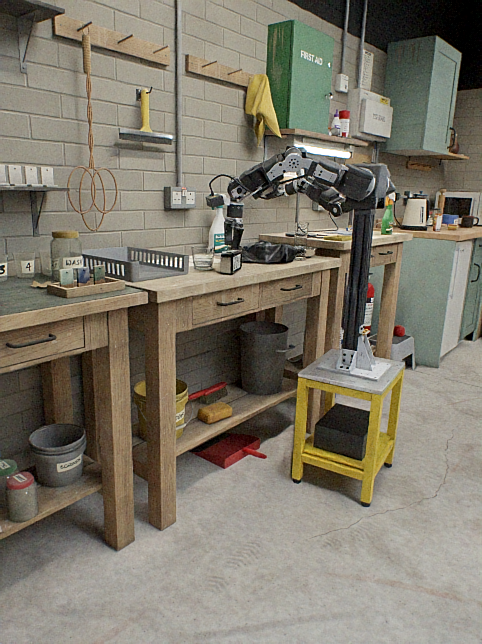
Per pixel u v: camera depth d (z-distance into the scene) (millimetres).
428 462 2186
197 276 1682
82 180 1664
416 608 1413
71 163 1688
